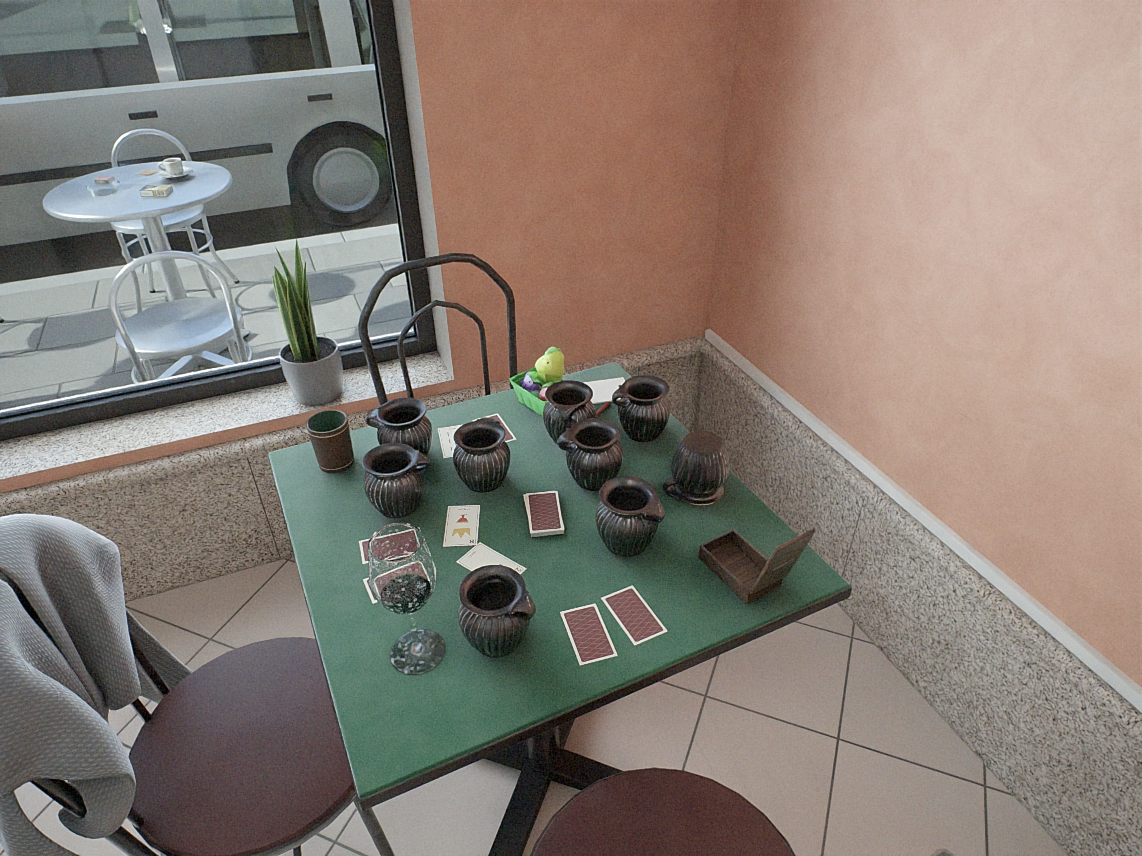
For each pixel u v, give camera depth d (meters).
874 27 1.468
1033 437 1.356
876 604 1.853
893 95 1.465
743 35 1.841
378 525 1.182
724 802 1.105
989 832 1.517
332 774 1.144
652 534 1.100
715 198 2.099
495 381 2.138
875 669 1.838
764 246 1.965
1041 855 1.479
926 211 1.458
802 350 1.921
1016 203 1.279
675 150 1.971
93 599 1.049
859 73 1.531
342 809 1.123
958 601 1.595
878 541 1.790
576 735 1.701
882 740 1.685
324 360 1.908
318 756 1.167
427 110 1.677
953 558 1.565
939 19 1.331
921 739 1.685
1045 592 1.410
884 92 1.483
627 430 1.341
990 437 1.444
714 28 1.835
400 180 1.903
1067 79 1.151
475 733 0.890
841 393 1.820
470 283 1.945
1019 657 1.478
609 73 1.793
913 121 1.436
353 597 1.062
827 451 1.868
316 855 1.491
